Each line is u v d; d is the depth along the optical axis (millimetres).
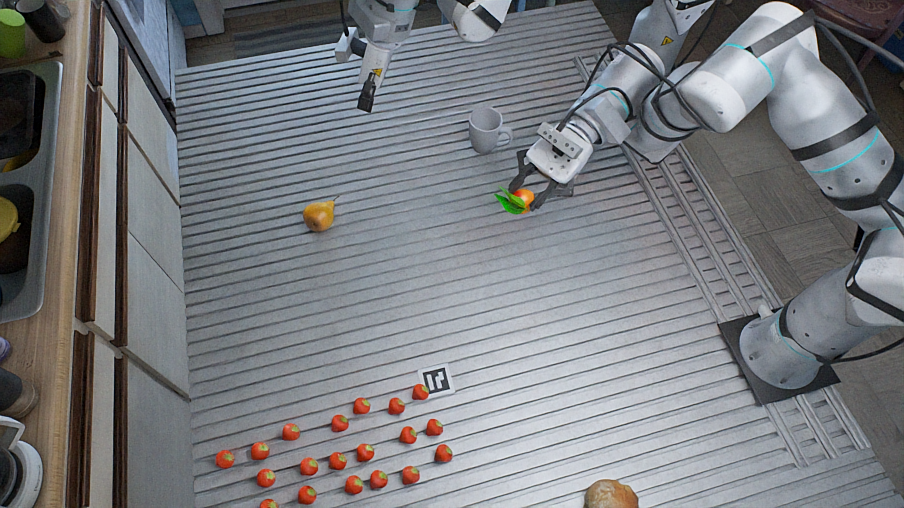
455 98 1602
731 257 1342
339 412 1147
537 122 1549
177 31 2825
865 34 2515
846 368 2161
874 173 824
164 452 1613
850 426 1126
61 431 1138
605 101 1066
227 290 1281
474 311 1263
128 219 1749
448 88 1609
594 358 1212
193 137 1510
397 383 1179
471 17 993
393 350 1227
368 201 1409
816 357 1051
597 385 1195
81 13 1756
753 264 1314
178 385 1839
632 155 1470
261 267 1312
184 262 1316
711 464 1106
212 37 3048
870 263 854
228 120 1538
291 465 1095
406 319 1264
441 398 1165
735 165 2652
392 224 1381
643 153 1224
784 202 2549
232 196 1422
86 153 1594
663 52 1331
